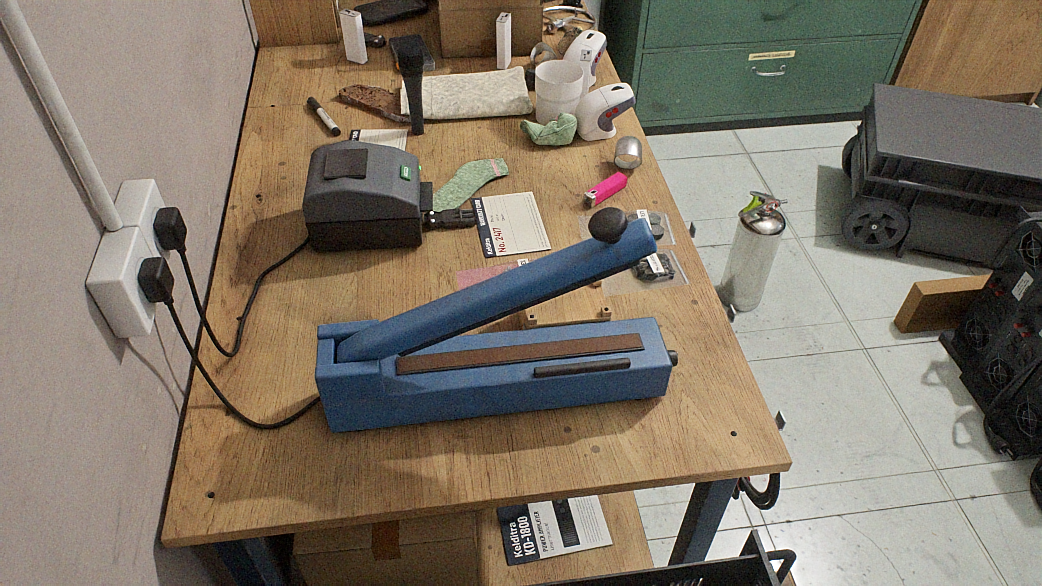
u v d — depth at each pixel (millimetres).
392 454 969
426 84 1540
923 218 2415
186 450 970
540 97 1460
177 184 1097
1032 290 1794
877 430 2032
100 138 851
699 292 1178
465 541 1324
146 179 899
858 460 1967
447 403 969
